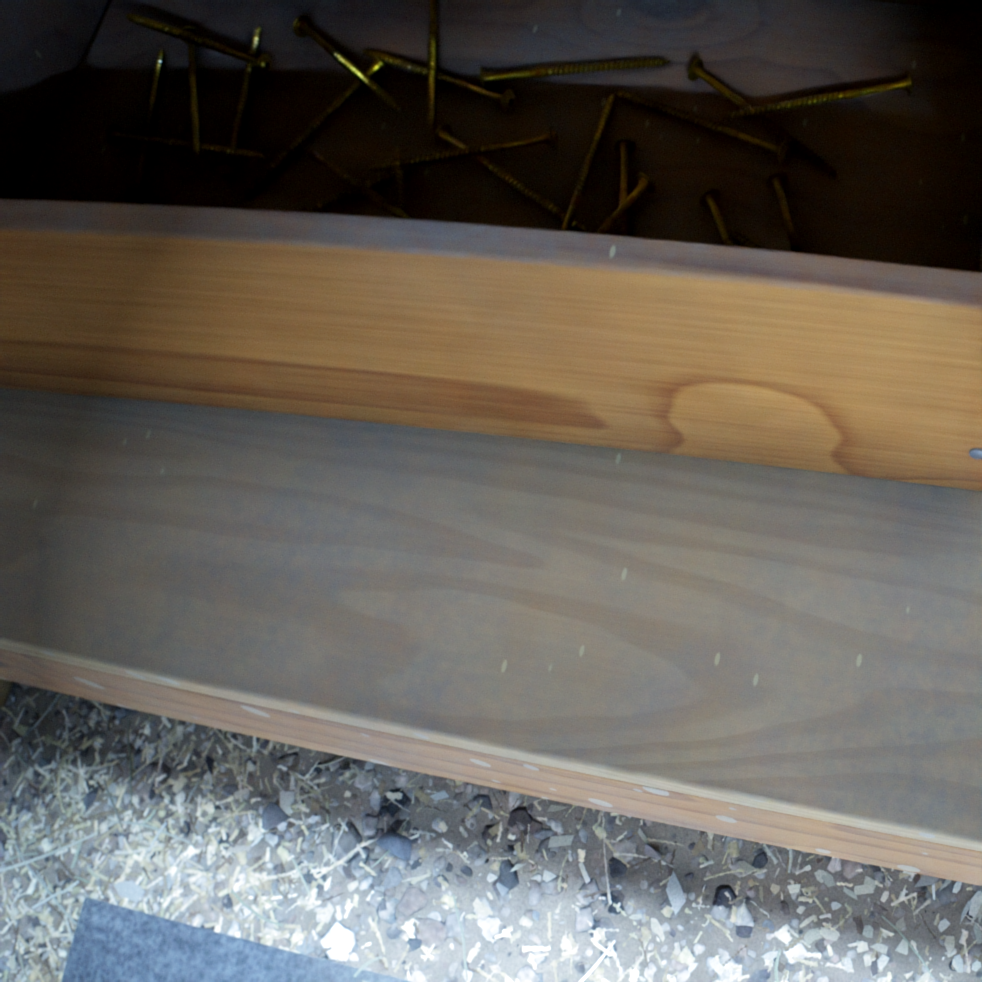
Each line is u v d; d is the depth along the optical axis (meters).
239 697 0.403
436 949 0.607
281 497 0.416
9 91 0.427
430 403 0.402
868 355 0.336
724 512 0.411
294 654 0.399
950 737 0.387
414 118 0.449
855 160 0.438
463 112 0.449
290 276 0.333
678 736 0.388
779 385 0.359
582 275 0.316
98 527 0.415
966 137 0.440
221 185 0.442
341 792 0.631
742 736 0.388
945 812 0.380
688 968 0.602
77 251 0.331
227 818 0.628
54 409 0.429
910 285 0.308
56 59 0.449
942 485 0.410
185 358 0.391
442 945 0.607
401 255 0.317
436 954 0.606
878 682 0.392
